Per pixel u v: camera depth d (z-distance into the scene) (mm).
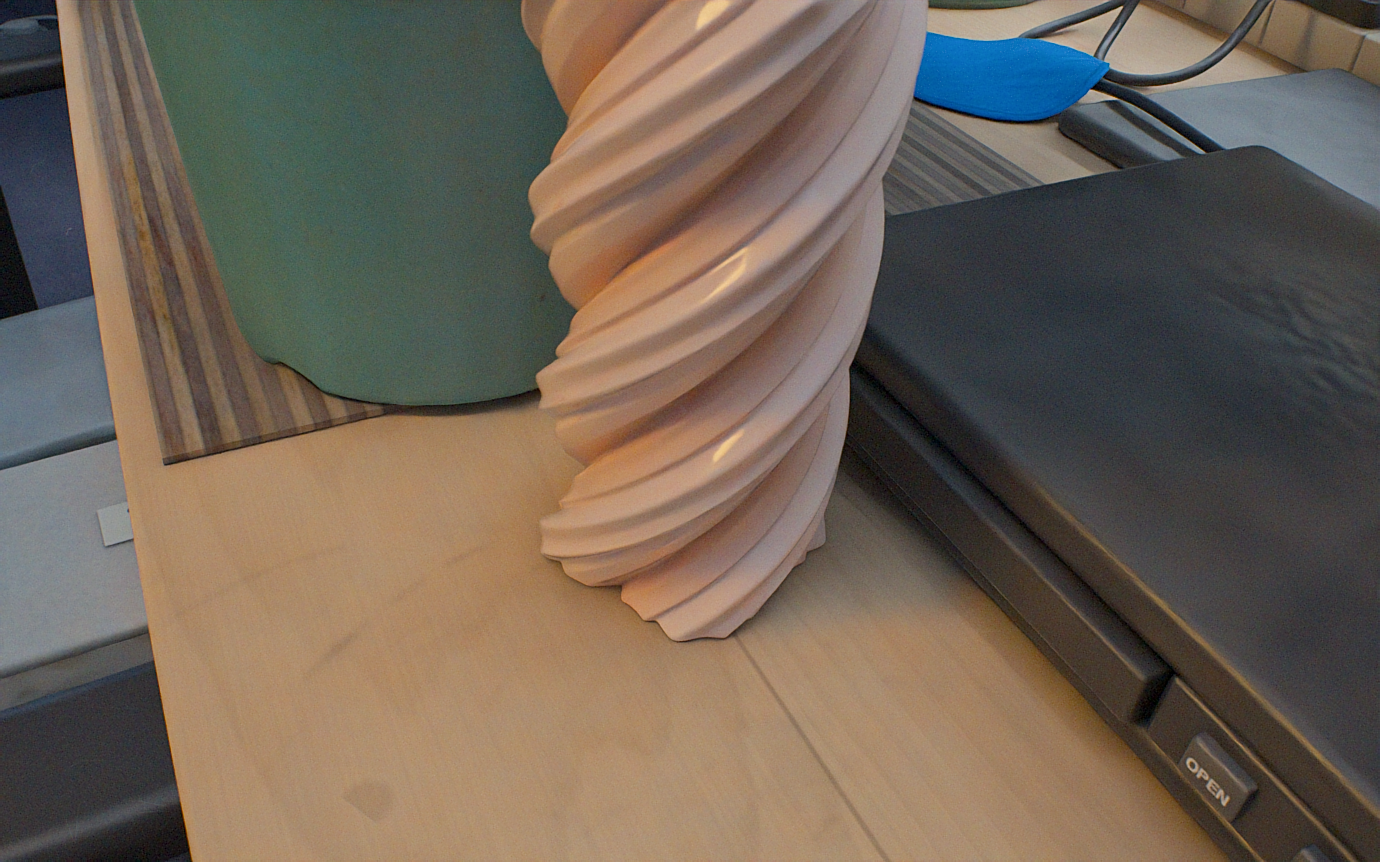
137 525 269
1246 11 578
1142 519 224
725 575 244
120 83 466
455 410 309
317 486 282
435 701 233
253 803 212
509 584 259
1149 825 217
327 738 225
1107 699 220
